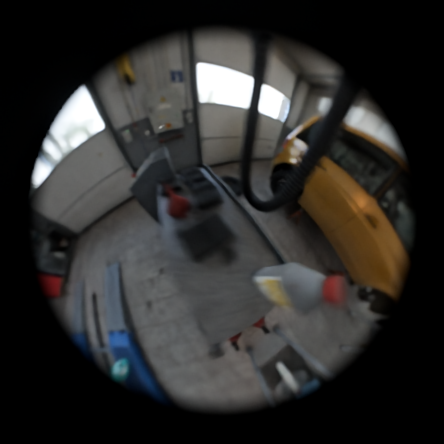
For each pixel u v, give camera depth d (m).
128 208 1.488
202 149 1.778
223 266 0.265
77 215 0.727
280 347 0.401
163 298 0.754
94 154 0.525
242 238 0.318
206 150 1.845
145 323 0.517
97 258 0.800
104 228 1.163
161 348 0.370
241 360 0.359
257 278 0.211
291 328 0.527
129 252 1.001
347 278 0.697
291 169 1.155
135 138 0.886
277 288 0.125
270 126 1.797
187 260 0.270
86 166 0.515
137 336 0.378
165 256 1.051
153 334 0.459
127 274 0.818
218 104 1.027
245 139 0.380
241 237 0.320
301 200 1.061
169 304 0.725
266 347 0.434
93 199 0.924
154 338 0.430
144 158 1.271
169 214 0.348
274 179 1.360
